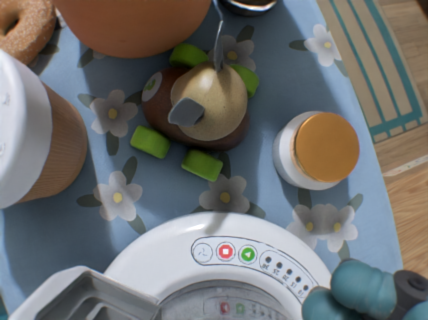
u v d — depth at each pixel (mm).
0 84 138
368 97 1199
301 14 266
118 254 245
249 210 253
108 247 245
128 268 214
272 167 256
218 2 263
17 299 237
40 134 159
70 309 134
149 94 215
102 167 249
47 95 177
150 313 191
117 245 245
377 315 59
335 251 254
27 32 225
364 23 1221
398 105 1207
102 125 251
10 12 232
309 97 261
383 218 259
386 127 1196
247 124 225
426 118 1211
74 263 242
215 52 156
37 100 157
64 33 254
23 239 241
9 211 242
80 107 251
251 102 258
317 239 254
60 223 244
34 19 226
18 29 224
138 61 256
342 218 256
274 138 257
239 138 224
